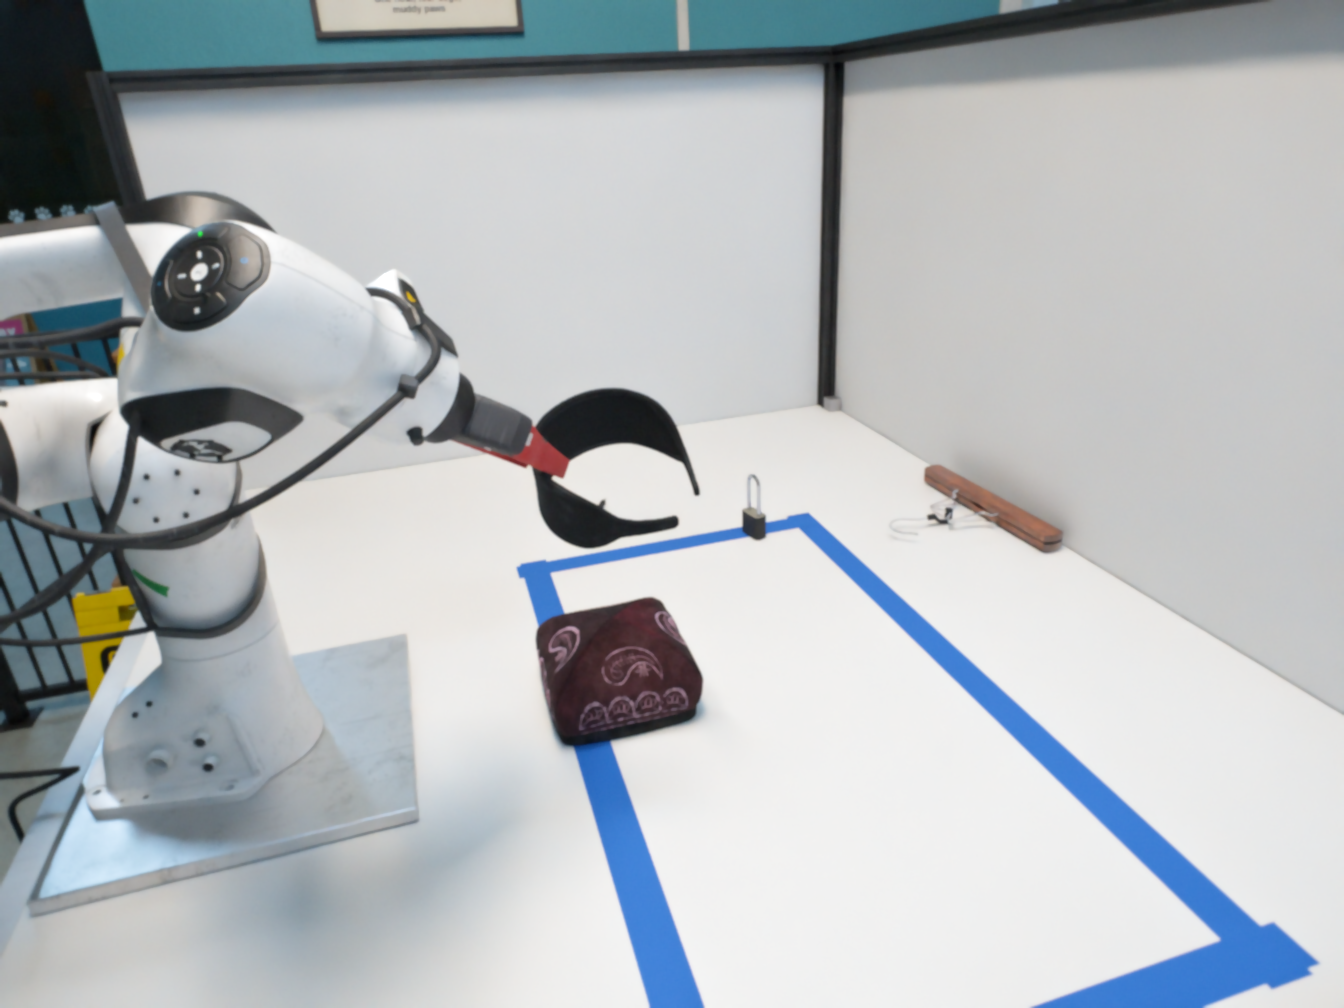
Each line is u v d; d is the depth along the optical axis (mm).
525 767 899
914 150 1479
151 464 686
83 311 4915
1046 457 1287
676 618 1149
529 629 1143
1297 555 931
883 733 919
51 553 2274
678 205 1686
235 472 762
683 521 1421
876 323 1694
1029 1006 636
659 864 774
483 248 1610
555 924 722
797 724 940
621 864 776
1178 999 635
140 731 838
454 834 819
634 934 709
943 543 1306
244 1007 667
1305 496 912
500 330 1675
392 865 788
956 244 1411
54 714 2441
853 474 1566
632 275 1711
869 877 749
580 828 818
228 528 777
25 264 554
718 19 2088
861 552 1292
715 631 1116
